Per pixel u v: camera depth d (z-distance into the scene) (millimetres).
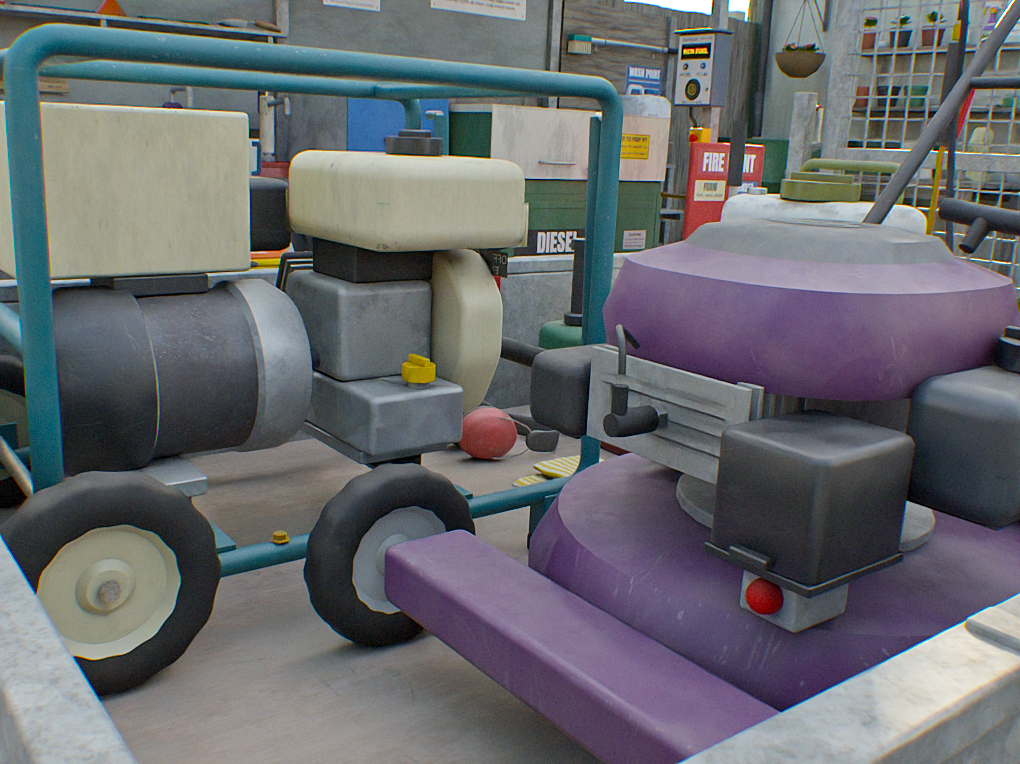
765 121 6469
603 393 810
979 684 399
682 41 4467
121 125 966
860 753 349
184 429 1012
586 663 687
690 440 738
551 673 692
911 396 708
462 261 1178
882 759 352
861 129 5917
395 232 1025
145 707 834
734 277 724
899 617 714
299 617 1004
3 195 949
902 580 761
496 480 1439
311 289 1165
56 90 3905
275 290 1086
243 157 1048
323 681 888
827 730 363
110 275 992
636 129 4692
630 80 5789
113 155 968
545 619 748
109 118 958
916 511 878
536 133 4339
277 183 1192
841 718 371
